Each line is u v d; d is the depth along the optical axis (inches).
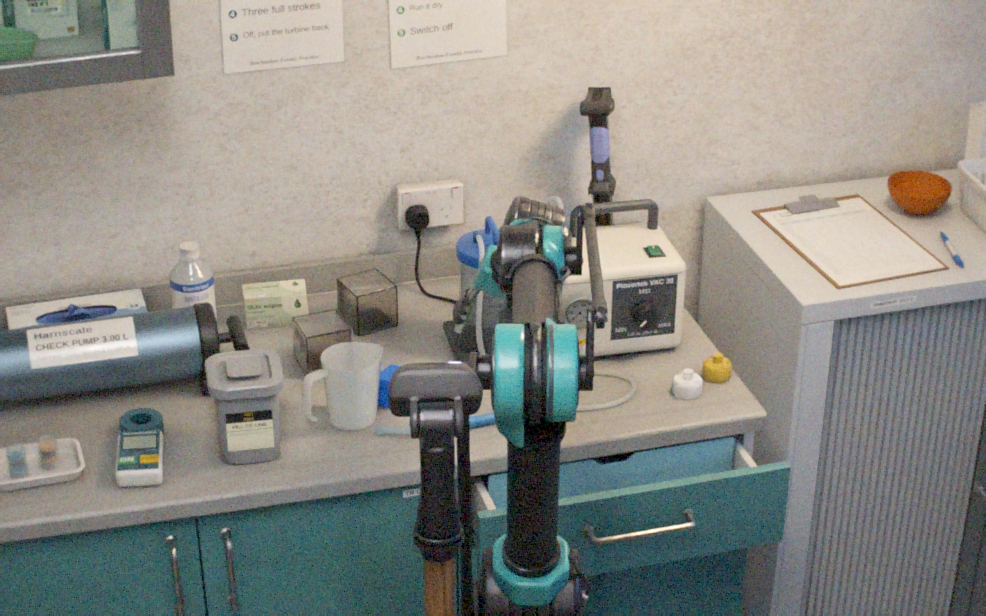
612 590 115.89
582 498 105.83
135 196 118.89
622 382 114.91
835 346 119.52
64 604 104.92
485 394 113.58
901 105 132.13
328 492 105.36
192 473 105.42
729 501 108.65
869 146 133.02
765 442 125.03
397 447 108.12
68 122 115.16
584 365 79.21
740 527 109.88
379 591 110.76
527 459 82.46
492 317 120.08
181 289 117.70
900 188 129.48
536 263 90.73
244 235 122.44
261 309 120.37
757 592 129.85
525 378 78.00
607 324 115.87
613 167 127.88
